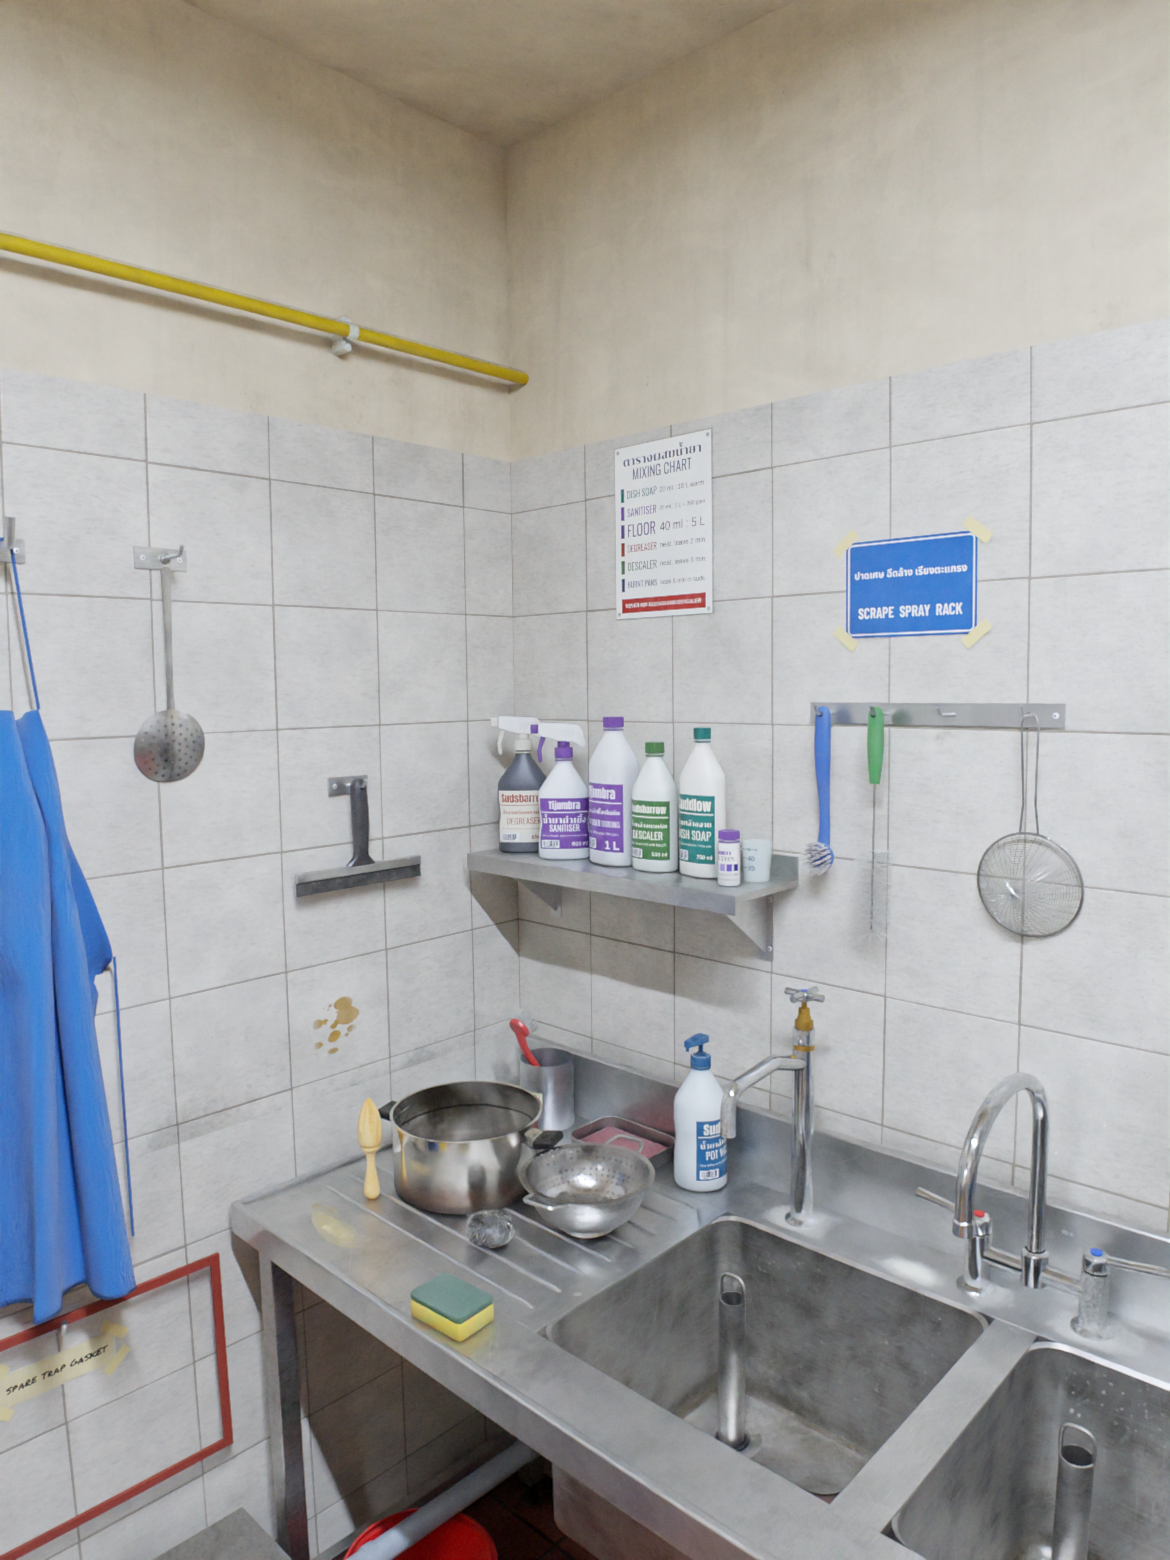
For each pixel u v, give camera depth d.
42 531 1.386
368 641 1.782
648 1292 1.434
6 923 1.302
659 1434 1.087
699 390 1.680
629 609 1.812
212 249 1.539
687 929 1.773
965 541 1.391
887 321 1.447
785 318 1.560
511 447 1.994
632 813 1.702
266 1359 1.618
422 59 1.649
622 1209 1.452
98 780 1.458
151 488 1.493
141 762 1.492
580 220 1.832
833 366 1.510
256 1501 1.686
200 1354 1.605
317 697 1.714
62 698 1.417
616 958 1.892
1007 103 1.307
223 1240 1.629
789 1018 1.641
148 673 1.504
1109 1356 1.193
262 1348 1.686
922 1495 1.013
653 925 1.825
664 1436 1.084
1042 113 1.278
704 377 1.671
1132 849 1.271
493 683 1.995
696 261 1.665
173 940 1.550
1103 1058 1.310
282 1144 1.701
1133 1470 1.163
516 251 1.949
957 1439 1.071
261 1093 1.669
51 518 1.393
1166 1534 1.139
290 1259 1.471
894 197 1.425
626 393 1.786
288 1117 1.708
